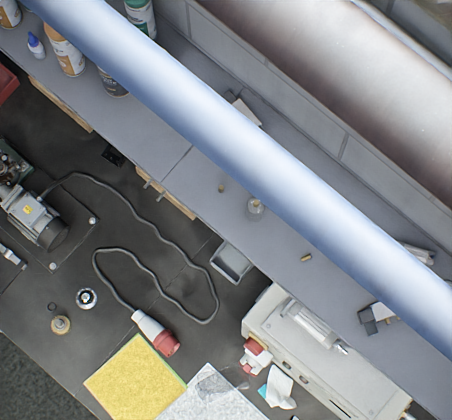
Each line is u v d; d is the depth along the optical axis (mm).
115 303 3488
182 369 3449
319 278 2411
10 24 2493
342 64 1028
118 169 3570
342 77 1030
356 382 3115
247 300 3490
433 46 1632
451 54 1610
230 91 2469
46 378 4337
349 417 3206
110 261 3513
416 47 1607
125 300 3490
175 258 3515
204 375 3440
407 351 2381
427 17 1568
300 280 2411
